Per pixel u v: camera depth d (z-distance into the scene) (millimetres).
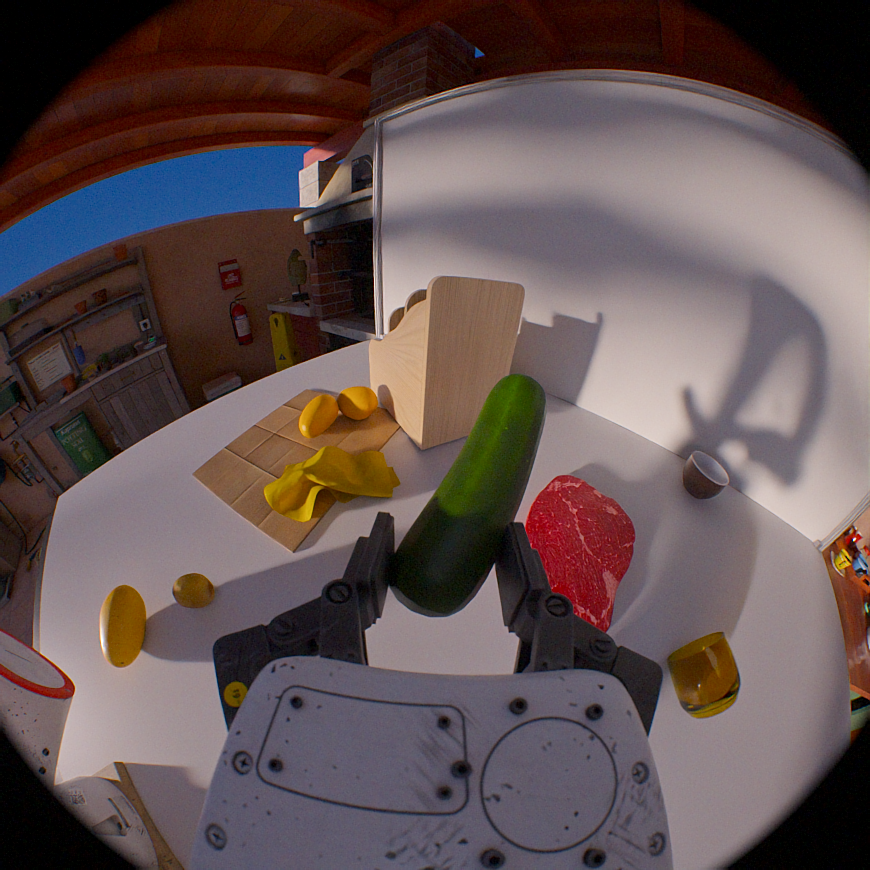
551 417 594
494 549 114
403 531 351
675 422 482
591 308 505
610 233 385
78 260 606
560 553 308
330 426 522
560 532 332
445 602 98
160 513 317
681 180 221
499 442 134
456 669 217
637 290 415
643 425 545
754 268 213
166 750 80
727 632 187
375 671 50
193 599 205
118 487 338
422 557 105
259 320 2225
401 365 443
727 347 328
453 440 509
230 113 629
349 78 664
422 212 621
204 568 267
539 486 423
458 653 230
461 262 648
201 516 330
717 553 292
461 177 495
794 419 252
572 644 60
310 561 304
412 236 688
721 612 213
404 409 485
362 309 1837
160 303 1370
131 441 1264
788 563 229
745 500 379
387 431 516
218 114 581
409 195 607
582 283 487
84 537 232
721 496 395
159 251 1141
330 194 1125
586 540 322
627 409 558
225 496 363
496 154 410
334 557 312
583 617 239
